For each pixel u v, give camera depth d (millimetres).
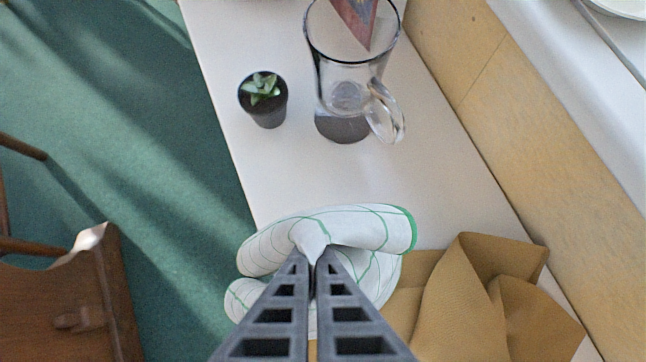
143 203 1109
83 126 1205
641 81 199
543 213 324
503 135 338
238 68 429
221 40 443
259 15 454
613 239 259
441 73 402
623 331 283
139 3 1378
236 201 1102
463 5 321
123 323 920
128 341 910
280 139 396
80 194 1125
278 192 376
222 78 425
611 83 197
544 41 211
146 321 994
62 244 1073
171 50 1298
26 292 678
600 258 278
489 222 359
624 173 192
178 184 1126
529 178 325
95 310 795
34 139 1195
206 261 1044
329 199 372
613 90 195
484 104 348
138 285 1027
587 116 201
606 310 293
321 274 86
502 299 315
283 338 66
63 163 1162
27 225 1096
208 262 1043
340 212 121
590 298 306
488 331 301
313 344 319
